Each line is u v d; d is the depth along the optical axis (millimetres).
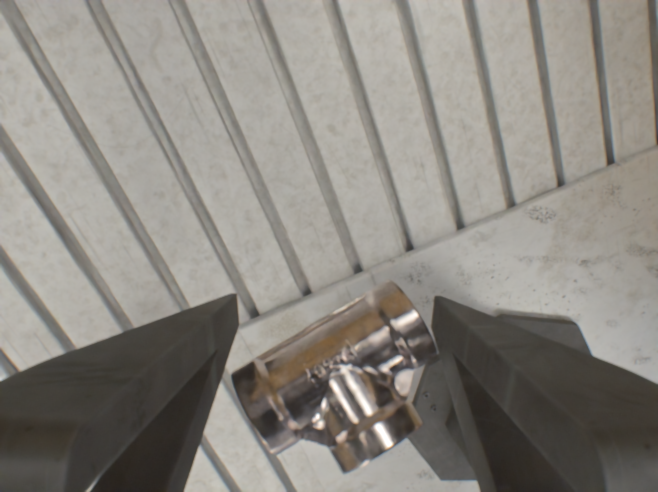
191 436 115
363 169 449
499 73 440
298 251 467
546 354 99
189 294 462
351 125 432
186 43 383
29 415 74
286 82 420
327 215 459
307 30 396
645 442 70
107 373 88
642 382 86
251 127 416
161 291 456
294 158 433
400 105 434
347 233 484
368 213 467
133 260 439
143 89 400
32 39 372
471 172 471
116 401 80
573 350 101
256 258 462
